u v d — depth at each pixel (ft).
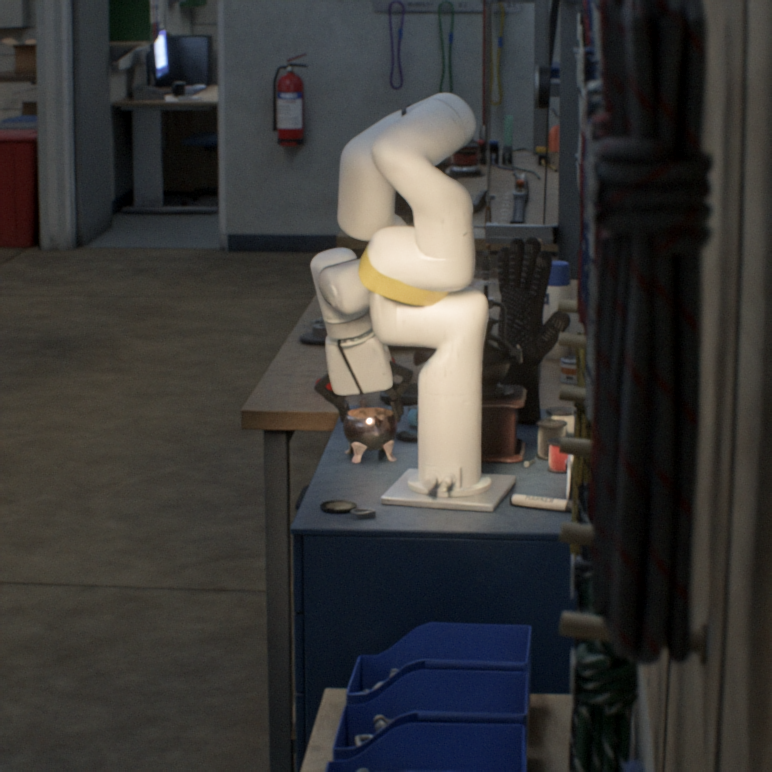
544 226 17.902
